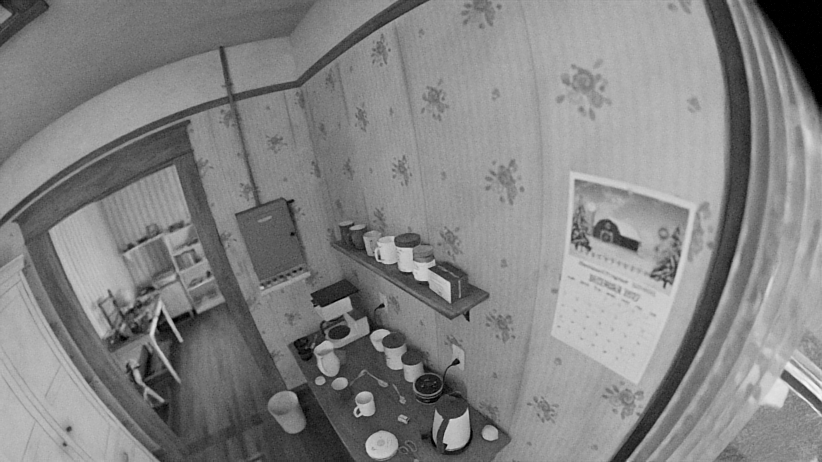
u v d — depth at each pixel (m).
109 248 3.037
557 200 0.565
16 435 0.475
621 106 0.335
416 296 0.969
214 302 4.264
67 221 1.962
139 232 3.492
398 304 1.525
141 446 1.556
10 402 0.515
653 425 0.460
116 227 3.250
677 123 0.254
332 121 1.311
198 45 0.966
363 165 1.248
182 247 3.754
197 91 1.179
